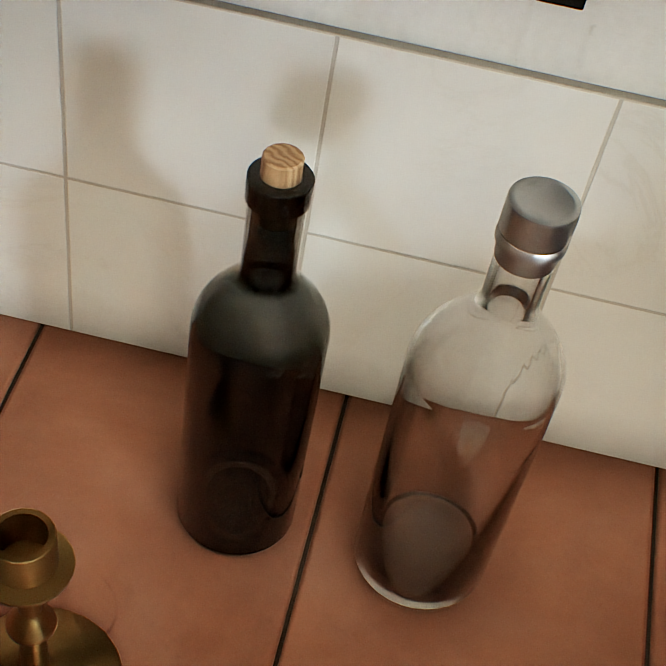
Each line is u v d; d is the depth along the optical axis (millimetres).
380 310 831
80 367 891
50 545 611
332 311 841
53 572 628
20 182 808
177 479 841
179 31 696
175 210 800
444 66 679
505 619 803
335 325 851
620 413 860
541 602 814
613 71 670
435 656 781
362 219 774
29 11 706
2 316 912
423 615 798
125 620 771
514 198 579
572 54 668
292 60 696
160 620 774
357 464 867
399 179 744
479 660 782
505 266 599
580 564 836
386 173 743
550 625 804
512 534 845
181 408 879
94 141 769
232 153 755
